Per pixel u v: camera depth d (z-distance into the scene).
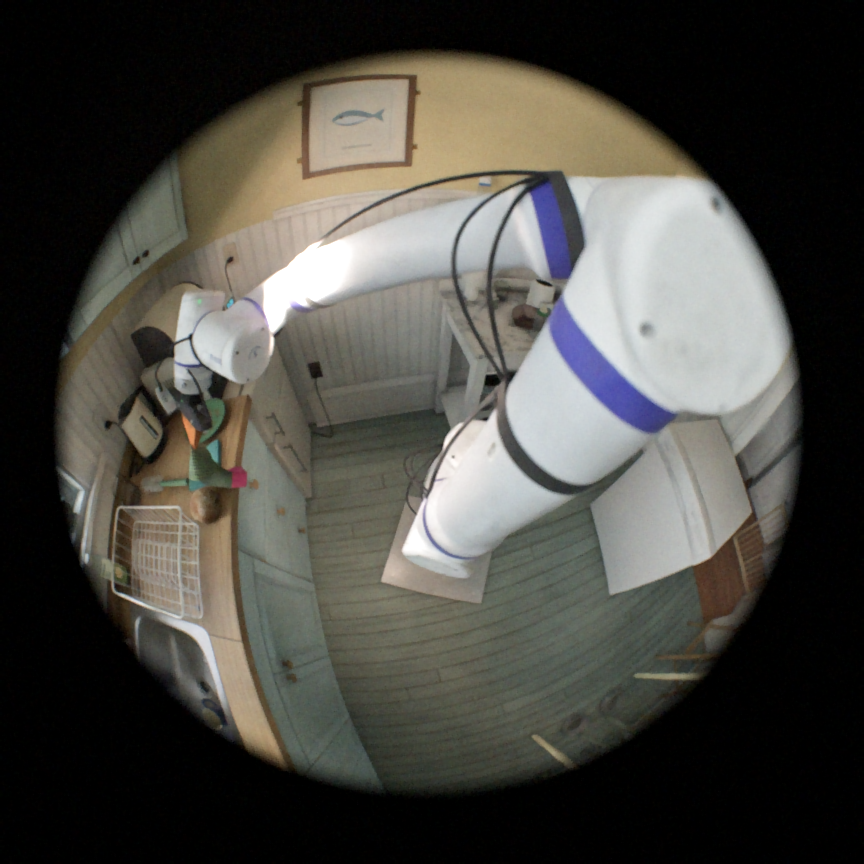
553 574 1.323
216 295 0.360
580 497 1.614
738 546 1.057
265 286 0.397
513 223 0.213
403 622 1.169
